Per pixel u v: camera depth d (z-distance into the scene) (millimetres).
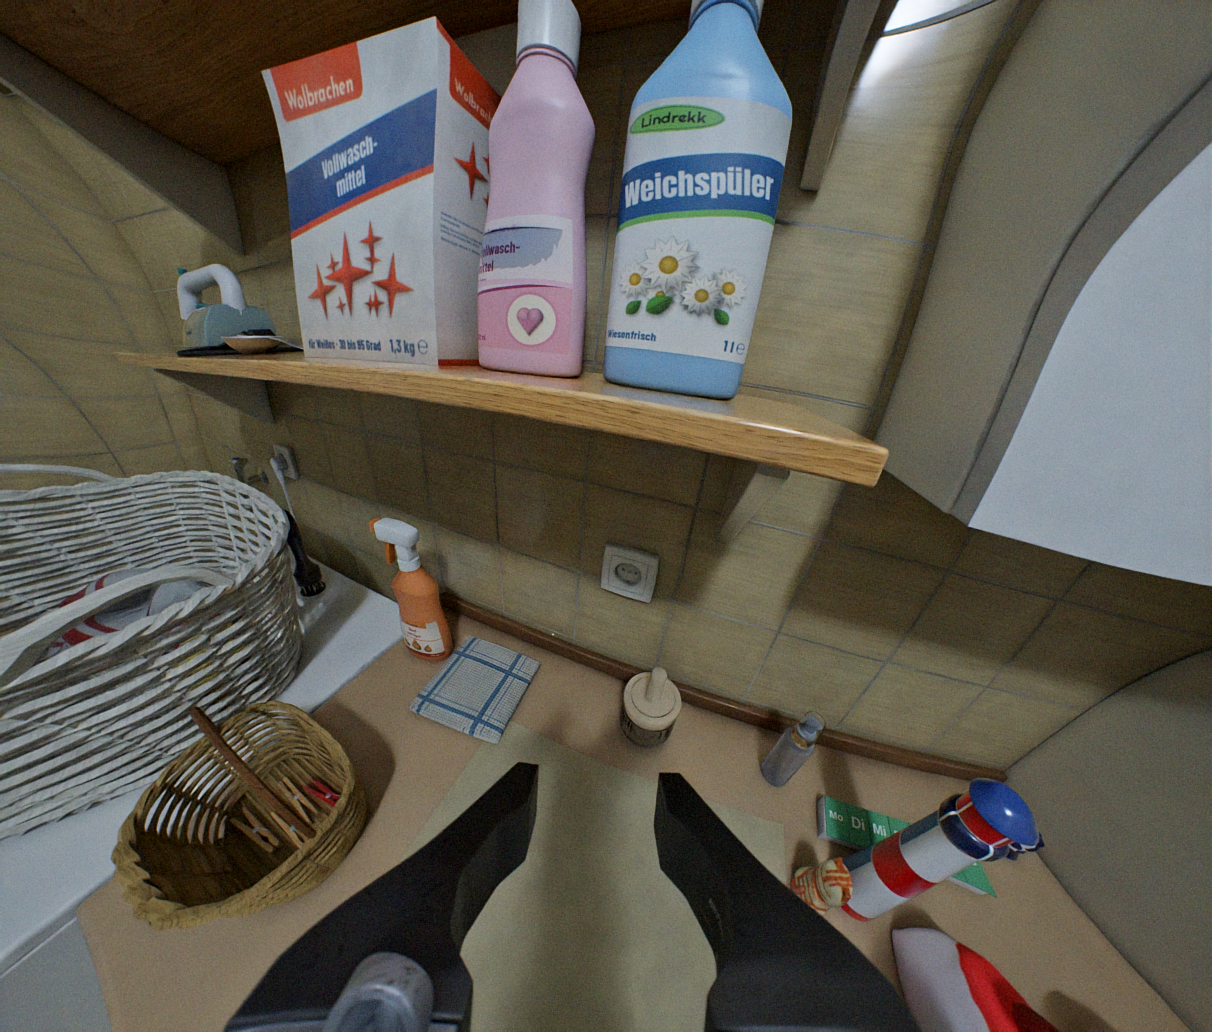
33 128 554
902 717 405
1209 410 107
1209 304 98
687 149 158
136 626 220
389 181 198
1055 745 327
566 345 226
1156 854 253
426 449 506
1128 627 263
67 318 590
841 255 252
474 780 372
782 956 54
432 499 546
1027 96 147
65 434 614
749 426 140
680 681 516
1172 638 254
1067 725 321
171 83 308
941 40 174
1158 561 129
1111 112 111
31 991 232
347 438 568
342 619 577
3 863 246
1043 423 129
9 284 551
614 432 163
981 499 154
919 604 343
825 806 359
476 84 188
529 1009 201
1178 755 251
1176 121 97
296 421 611
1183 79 99
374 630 569
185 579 254
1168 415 110
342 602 616
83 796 254
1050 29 149
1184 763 249
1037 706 329
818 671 423
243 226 465
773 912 64
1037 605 292
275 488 760
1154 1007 245
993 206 157
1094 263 103
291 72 180
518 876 290
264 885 186
